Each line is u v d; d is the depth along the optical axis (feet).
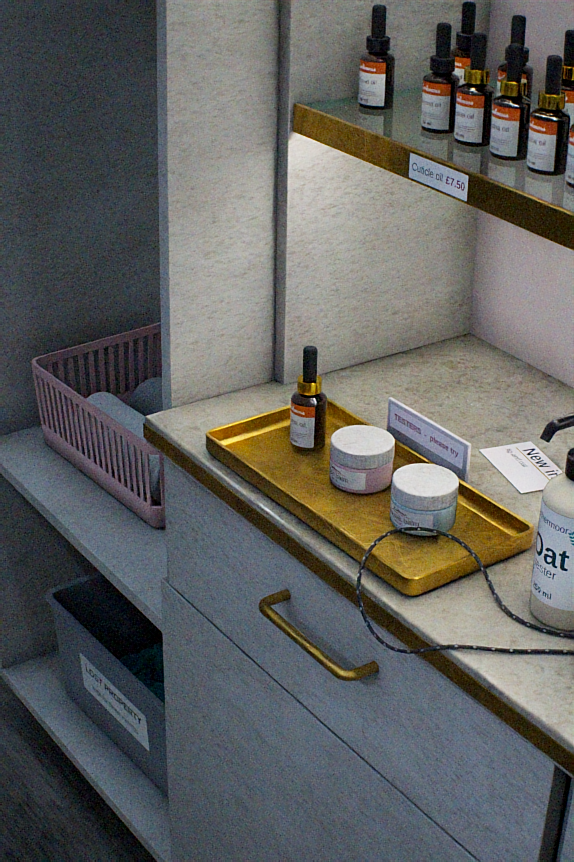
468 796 3.687
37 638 6.981
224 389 4.777
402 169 4.034
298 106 4.377
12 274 6.115
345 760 4.183
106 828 6.405
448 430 4.563
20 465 6.166
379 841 4.136
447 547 3.925
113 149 6.148
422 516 3.941
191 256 4.490
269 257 4.664
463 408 4.701
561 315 4.805
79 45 5.852
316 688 4.219
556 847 3.601
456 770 3.704
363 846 4.224
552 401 4.756
